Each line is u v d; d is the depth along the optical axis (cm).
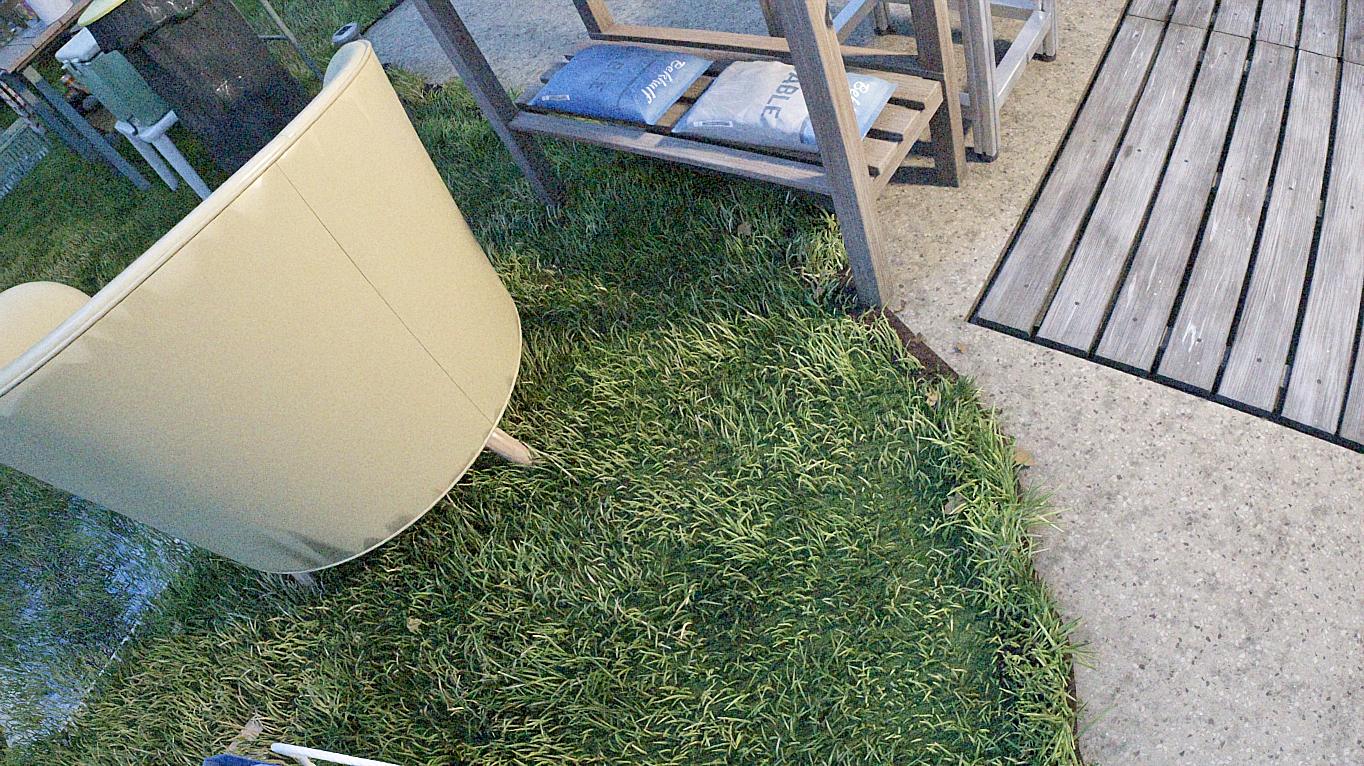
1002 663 95.8
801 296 142.5
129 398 75.5
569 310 155.2
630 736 105.3
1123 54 153.0
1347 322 103.8
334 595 132.4
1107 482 104.9
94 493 88.6
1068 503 105.2
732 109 123.5
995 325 126.5
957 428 107.4
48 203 313.2
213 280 74.5
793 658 105.5
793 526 117.3
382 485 108.5
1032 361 120.0
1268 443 99.3
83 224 285.2
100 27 161.5
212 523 99.2
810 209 152.2
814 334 136.8
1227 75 140.9
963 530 108.7
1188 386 109.0
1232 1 153.4
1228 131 136.8
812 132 116.0
